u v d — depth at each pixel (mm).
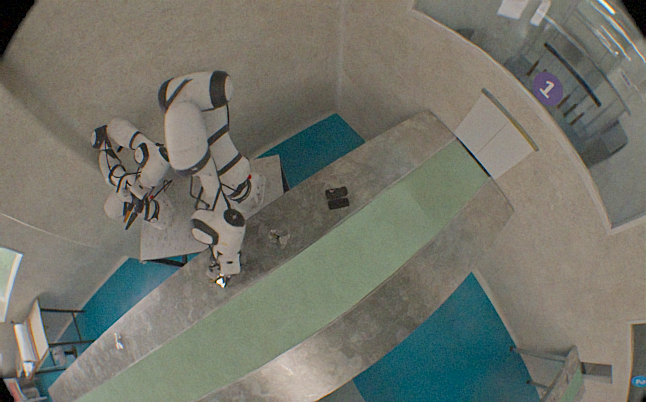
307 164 1872
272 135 1835
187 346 726
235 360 726
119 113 718
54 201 520
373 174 992
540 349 1070
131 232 1218
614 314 361
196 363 704
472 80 770
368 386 1325
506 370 1287
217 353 729
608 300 417
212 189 619
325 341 770
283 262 862
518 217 962
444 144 1067
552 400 547
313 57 1330
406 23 820
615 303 363
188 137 409
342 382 715
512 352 1343
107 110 643
